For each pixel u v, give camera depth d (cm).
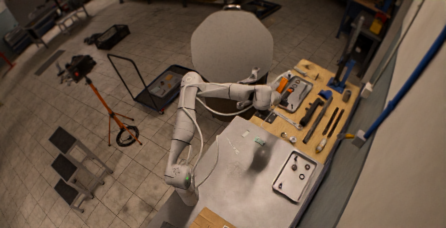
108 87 270.9
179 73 246.1
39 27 357.8
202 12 312.1
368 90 99.0
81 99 271.5
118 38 298.5
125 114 251.7
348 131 118.5
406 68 43.2
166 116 244.0
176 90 237.9
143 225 212.2
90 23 356.4
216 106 189.6
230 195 117.4
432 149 19.7
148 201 218.0
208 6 319.0
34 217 227.6
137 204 218.3
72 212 223.4
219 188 118.9
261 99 77.2
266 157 121.4
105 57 296.3
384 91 64.2
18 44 349.9
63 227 219.9
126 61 284.6
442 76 19.9
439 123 19.2
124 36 305.2
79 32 349.1
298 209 112.5
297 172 117.6
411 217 19.6
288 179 117.0
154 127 241.2
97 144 243.7
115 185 226.3
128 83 268.0
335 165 100.2
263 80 164.3
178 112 84.7
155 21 316.2
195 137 232.7
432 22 26.4
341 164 85.1
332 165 110.8
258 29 113.5
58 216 224.1
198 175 121.8
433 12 26.0
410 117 30.8
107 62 290.7
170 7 330.9
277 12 300.1
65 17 311.1
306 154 120.1
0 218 234.6
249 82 115.8
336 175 83.2
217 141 125.6
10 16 283.7
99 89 272.3
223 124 234.2
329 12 300.9
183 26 300.3
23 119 282.6
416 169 22.6
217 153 123.5
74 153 244.6
